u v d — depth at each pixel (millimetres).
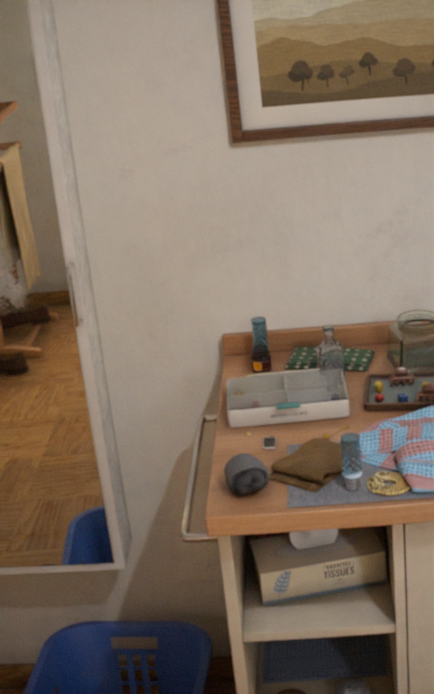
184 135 2340
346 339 2453
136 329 2505
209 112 2319
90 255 2447
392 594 2061
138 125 2337
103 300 2484
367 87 2267
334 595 2100
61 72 2296
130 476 2641
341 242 2407
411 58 2240
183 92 2306
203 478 2633
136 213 2407
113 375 2548
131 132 2343
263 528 1885
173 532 2691
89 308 2419
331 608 2064
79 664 2666
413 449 1934
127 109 2325
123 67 2293
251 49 2252
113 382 2555
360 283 2438
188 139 2342
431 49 2231
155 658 2656
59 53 2289
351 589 2108
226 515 1883
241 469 1912
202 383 2544
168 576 2739
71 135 2351
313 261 2426
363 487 1916
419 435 1980
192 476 2203
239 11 2225
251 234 2411
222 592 2748
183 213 2402
